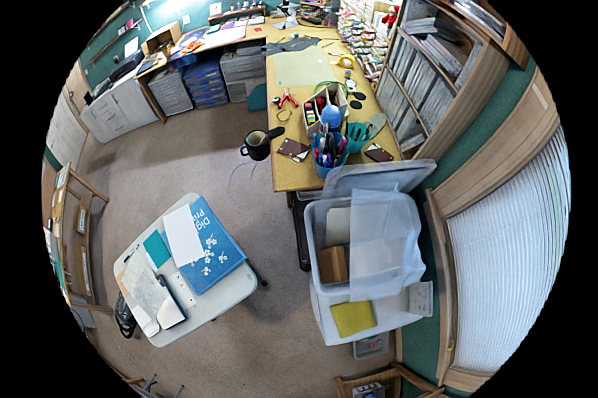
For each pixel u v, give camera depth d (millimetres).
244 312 1240
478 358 327
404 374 800
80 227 1040
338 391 881
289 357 1116
